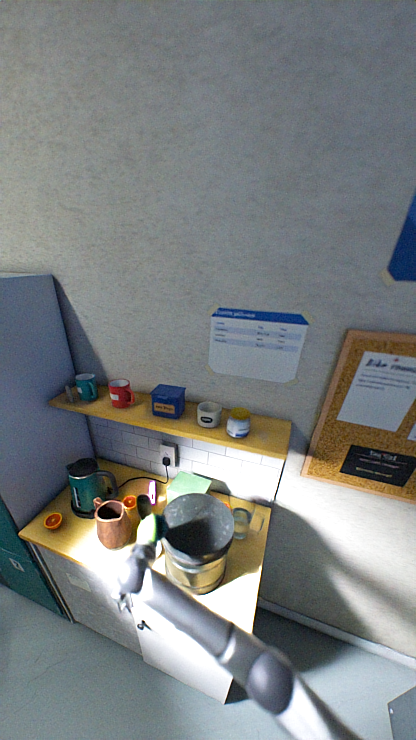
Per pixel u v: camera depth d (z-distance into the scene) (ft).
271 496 3.837
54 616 5.317
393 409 2.633
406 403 2.564
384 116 1.795
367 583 4.059
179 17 1.904
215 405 3.100
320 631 5.106
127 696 4.362
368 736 4.011
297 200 2.165
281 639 5.015
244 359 2.992
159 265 2.817
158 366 3.460
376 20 1.625
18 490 3.491
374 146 1.877
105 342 3.575
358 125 1.855
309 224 2.213
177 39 1.961
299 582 4.648
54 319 3.458
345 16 1.657
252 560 3.250
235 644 1.679
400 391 2.531
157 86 2.127
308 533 3.982
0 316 2.823
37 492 3.797
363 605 4.343
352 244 2.178
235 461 3.752
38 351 3.337
